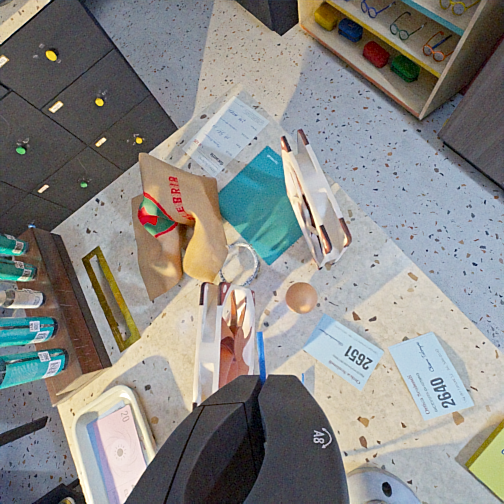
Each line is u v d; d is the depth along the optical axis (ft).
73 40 3.147
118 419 1.224
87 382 1.280
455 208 3.866
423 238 3.875
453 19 2.931
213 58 5.839
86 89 3.624
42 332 1.156
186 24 6.340
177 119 5.663
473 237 3.716
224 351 0.867
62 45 3.127
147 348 1.298
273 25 5.160
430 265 3.765
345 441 1.002
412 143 4.260
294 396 0.349
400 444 0.959
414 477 0.926
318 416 0.298
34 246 1.411
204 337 0.771
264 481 0.225
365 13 3.922
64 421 1.314
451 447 0.921
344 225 0.746
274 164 1.371
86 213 1.617
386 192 4.173
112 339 1.359
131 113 4.247
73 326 1.266
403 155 4.249
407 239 3.926
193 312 1.284
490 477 0.857
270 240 1.266
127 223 1.519
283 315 1.174
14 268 1.242
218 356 0.744
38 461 4.535
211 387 0.752
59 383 1.168
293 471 0.230
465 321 1.000
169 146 1.581
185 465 0.252
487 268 3.583
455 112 3.397
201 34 6.124
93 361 1.236
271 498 0.210
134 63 6.468
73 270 1.517
